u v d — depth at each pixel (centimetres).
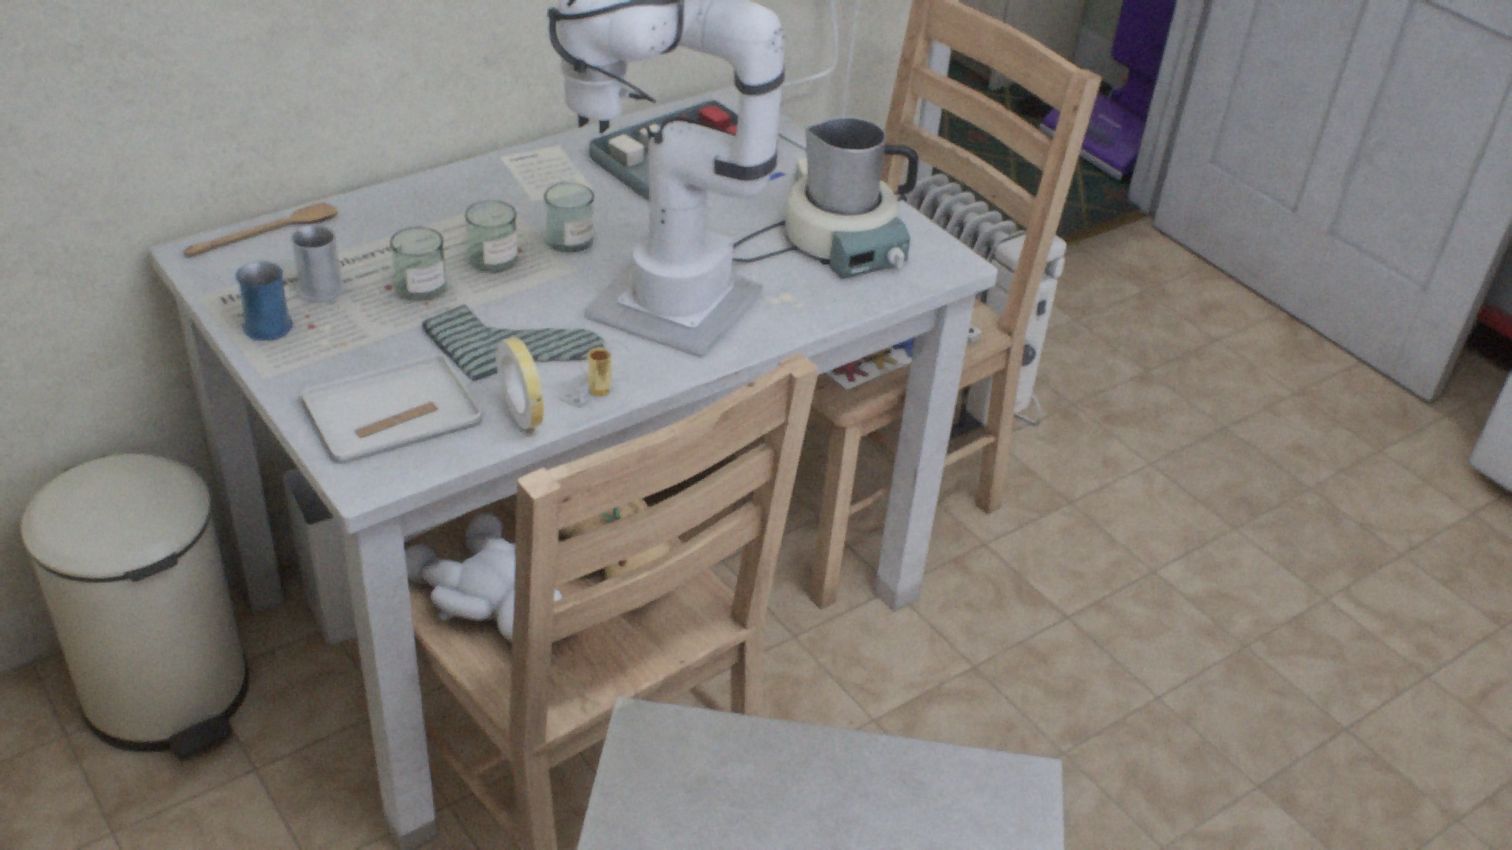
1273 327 366.5
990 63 268.9
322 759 257.2
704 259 224.8
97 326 240.5
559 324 226.4
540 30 256.5
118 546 231.0
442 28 245.7
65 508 235.3
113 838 243.5
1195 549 307.2
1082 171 416.7
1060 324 362.6
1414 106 325.8
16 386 238.4
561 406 212.2
